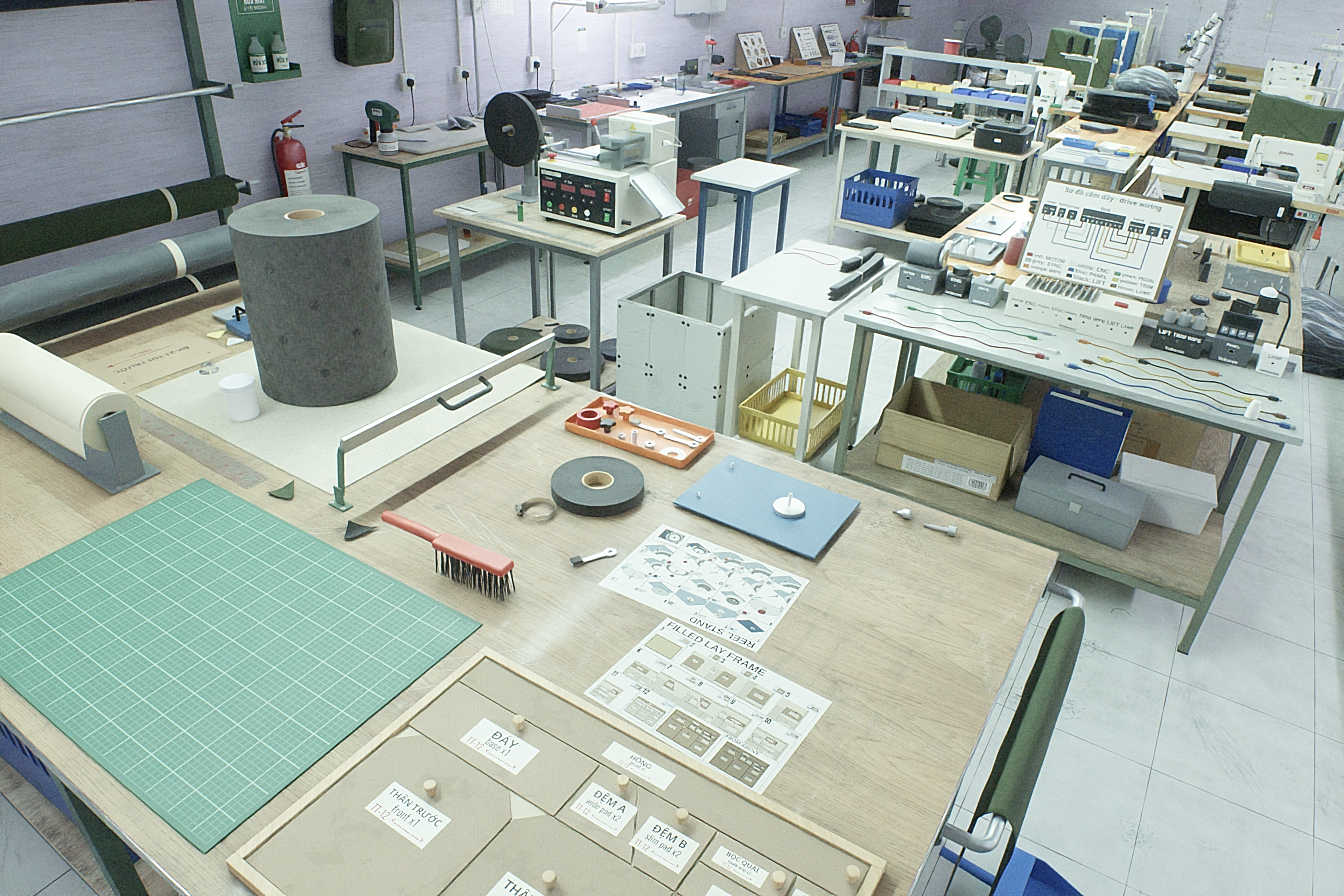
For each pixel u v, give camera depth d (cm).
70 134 338.3
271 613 138.5
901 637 141.4
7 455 174.2
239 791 109.9
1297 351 270.9
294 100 418.2
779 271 304.7
